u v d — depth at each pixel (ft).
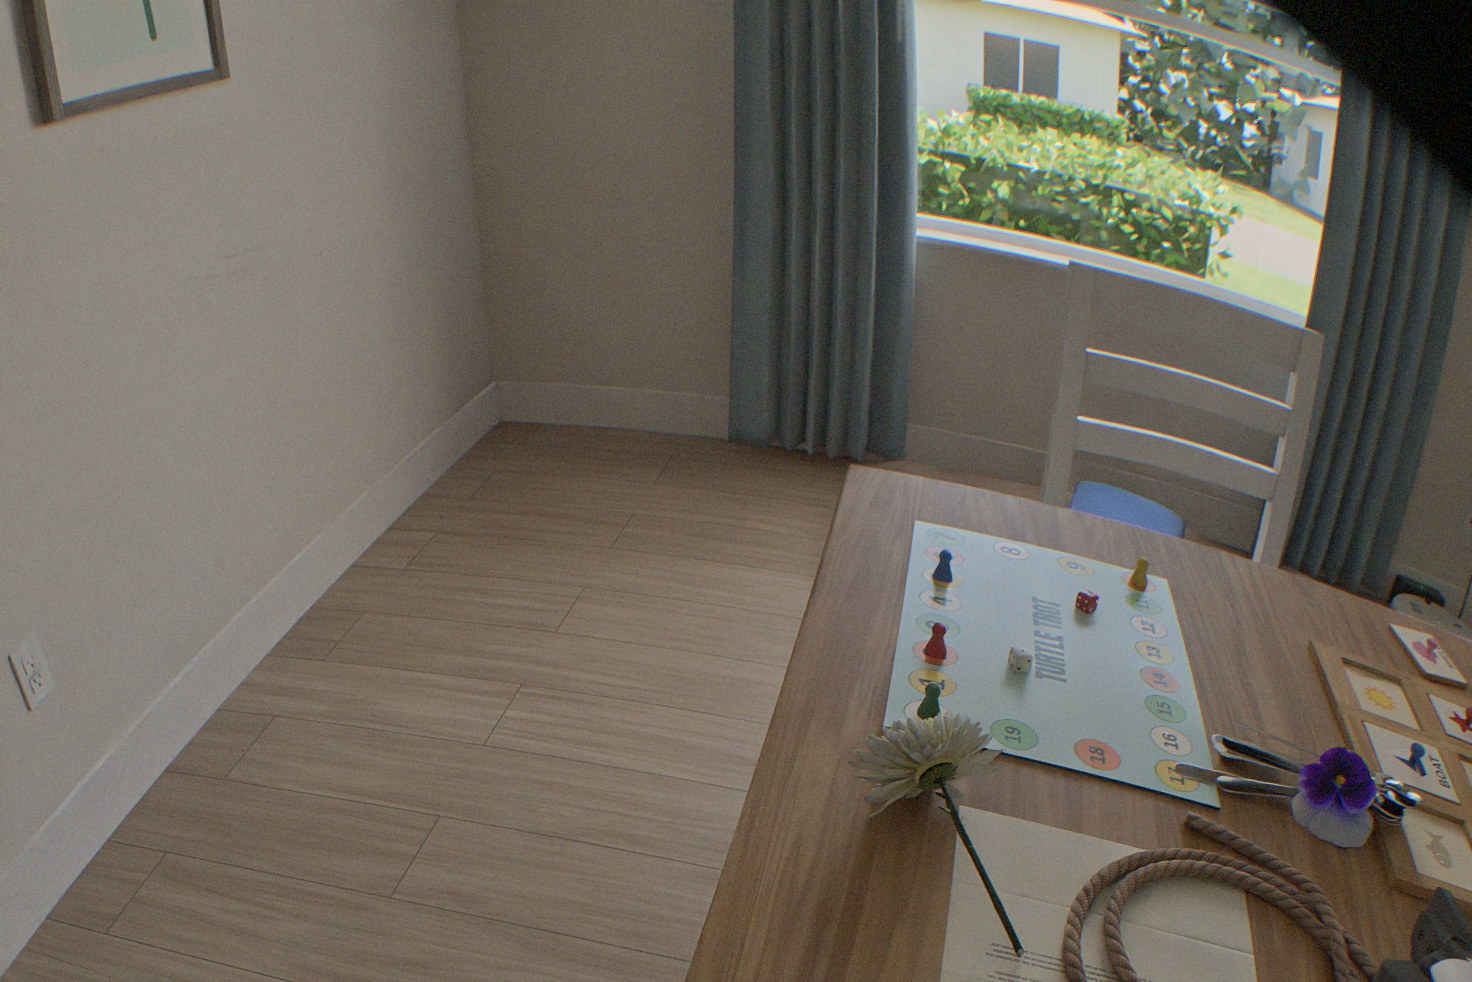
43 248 4.151
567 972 5.240
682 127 7.088
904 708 2.442
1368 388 6.154
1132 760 2.293
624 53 6.640
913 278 7.348
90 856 6.033
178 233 5.022
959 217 11.705
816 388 8.349
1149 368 3.911
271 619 7.251
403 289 7.596
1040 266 6.967
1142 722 2.388
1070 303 3.812
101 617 5.630
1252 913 1.976
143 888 5.849
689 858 5.685
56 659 5.374
